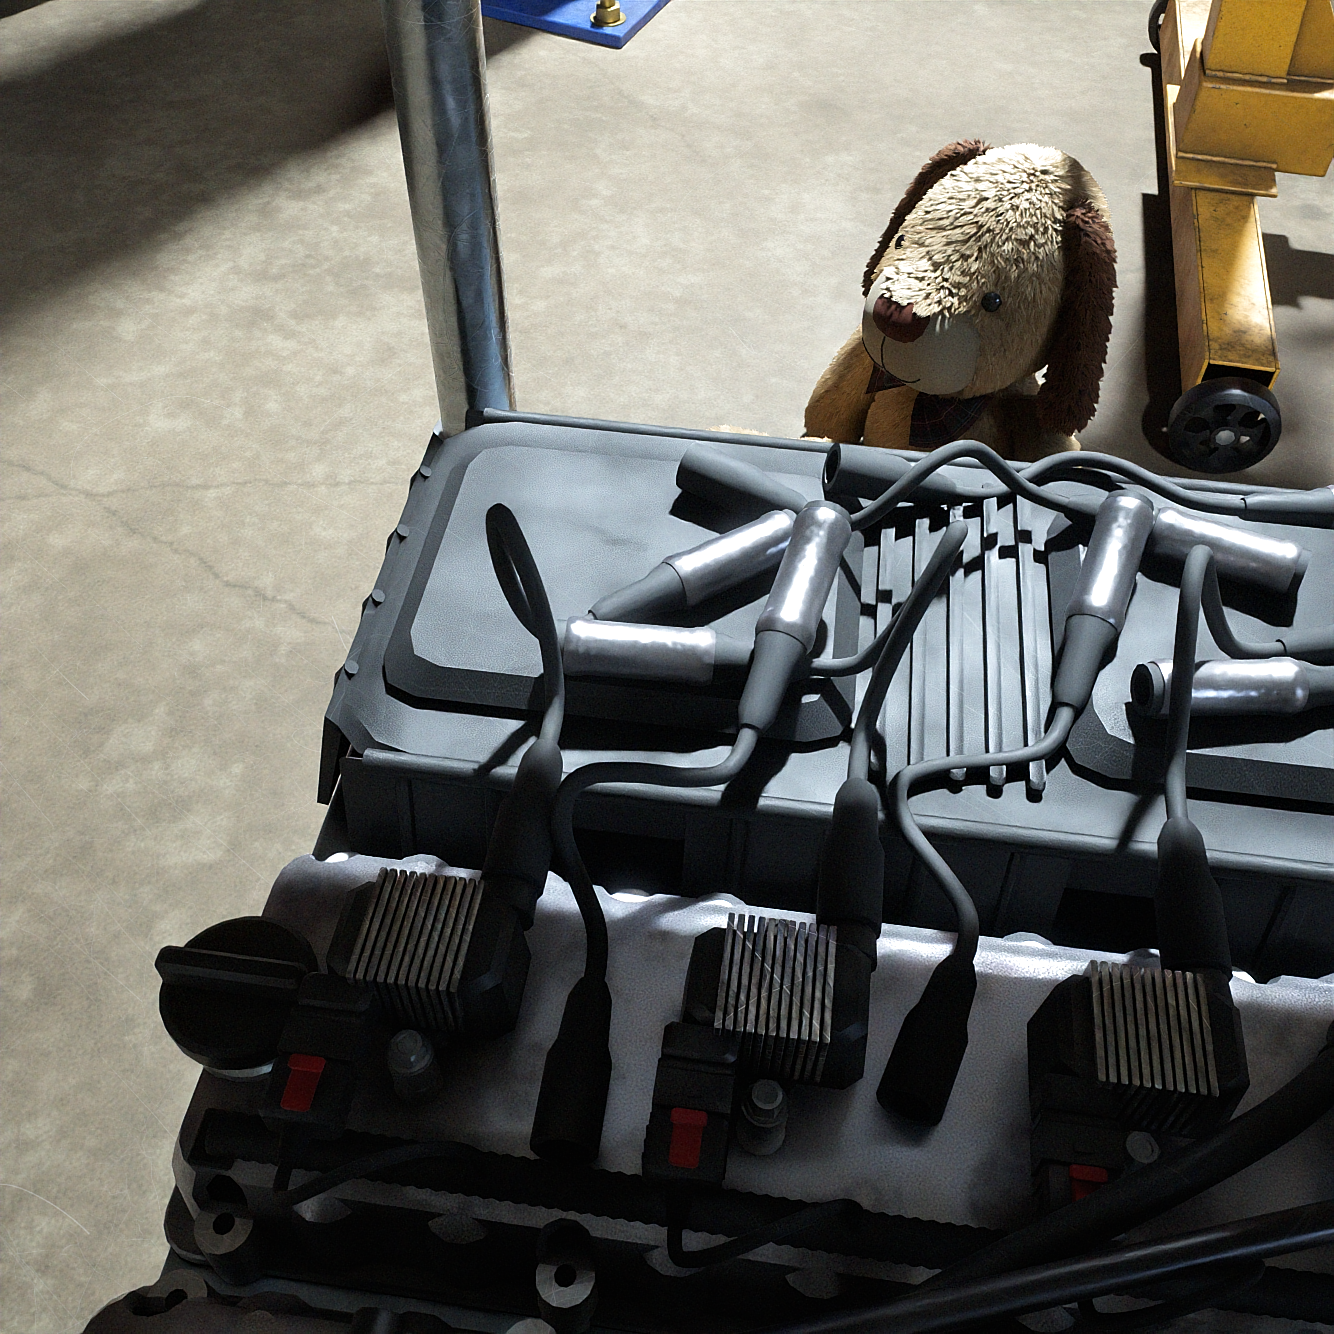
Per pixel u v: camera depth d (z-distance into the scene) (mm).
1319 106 1262
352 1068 397
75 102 1553
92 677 1001
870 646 509
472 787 512
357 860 493
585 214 1421
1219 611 499
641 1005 454
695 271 1357
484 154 592
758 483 566
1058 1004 406
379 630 553
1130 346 1290
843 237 1402
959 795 505
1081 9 1761
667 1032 399
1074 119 1572
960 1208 413
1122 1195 359
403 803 517
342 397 1217
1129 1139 398
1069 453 618
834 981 407
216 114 1541
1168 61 1541
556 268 1356
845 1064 406
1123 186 1478
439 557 561
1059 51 1683
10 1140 777
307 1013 401
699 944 416
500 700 523
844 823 454
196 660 1014
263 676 1005
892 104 1587
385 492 1137
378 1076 436
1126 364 1271
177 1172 428
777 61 1651
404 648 532
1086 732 513
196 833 915
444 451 626
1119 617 525
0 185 1435
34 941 860
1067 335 930
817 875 515
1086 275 903
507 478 593
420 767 507
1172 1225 411
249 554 1087
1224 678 499
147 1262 736
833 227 1414
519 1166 404
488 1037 426
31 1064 807
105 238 1375
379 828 531
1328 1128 431
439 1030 425
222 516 1115
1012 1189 417
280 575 1072
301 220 1403
